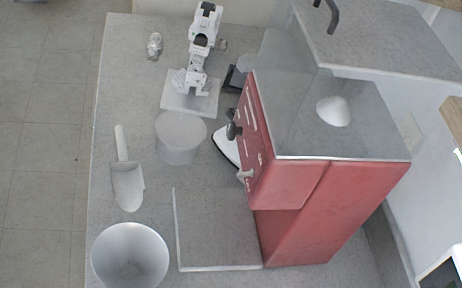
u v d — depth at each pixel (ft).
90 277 2.493
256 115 2.101
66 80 7.544
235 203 3.008
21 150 6.325
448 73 1.682
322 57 1.506
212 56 4.203
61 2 9.121
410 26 1.882
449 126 1.447
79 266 5.368
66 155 6.482
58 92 7.307
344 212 2.331
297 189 2.068
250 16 5.046
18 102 6.939
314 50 1.526
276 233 2.565
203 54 3.682
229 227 2.867
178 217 2.827
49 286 5.074
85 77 7.705
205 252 2.701
